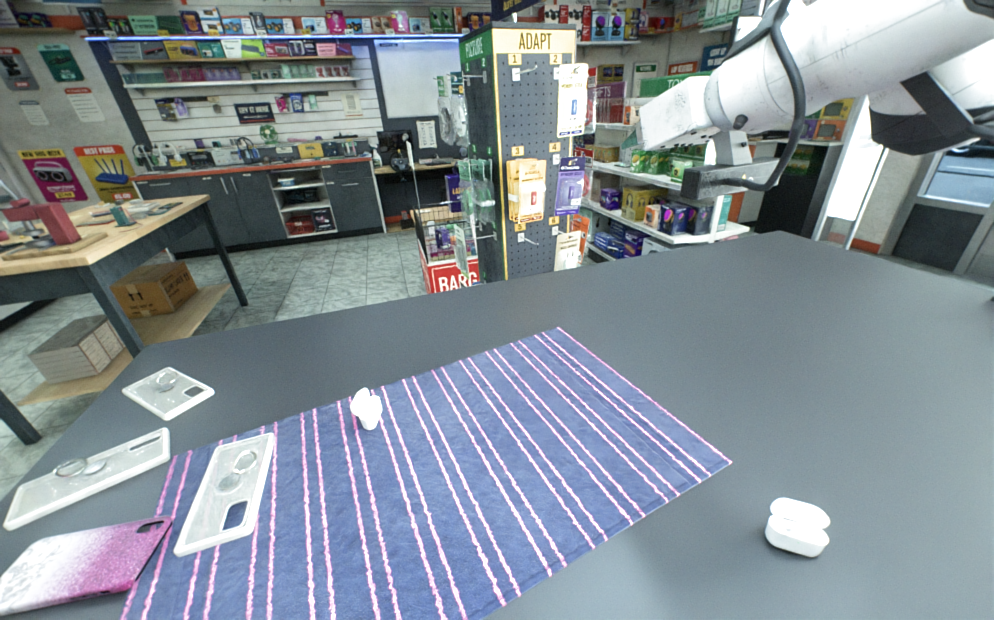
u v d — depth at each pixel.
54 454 0.586
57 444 0.604
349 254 4.100
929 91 0.307
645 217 2.808
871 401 0.599
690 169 0.404
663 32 4.950
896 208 3.204
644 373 0.687
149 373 0.764
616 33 4.737
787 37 0.313
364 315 0.937
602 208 3.328
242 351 0.819
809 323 0.806
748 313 0.855
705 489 0.480
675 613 0.367
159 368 0.778
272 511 0.479
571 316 0.882
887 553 0.404
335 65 4.218
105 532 0.454
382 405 0.641
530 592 0.389
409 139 4.643
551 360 0.730
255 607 0.386
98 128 3.867
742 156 0.411
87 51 3.609
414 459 0.539
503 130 1.081
